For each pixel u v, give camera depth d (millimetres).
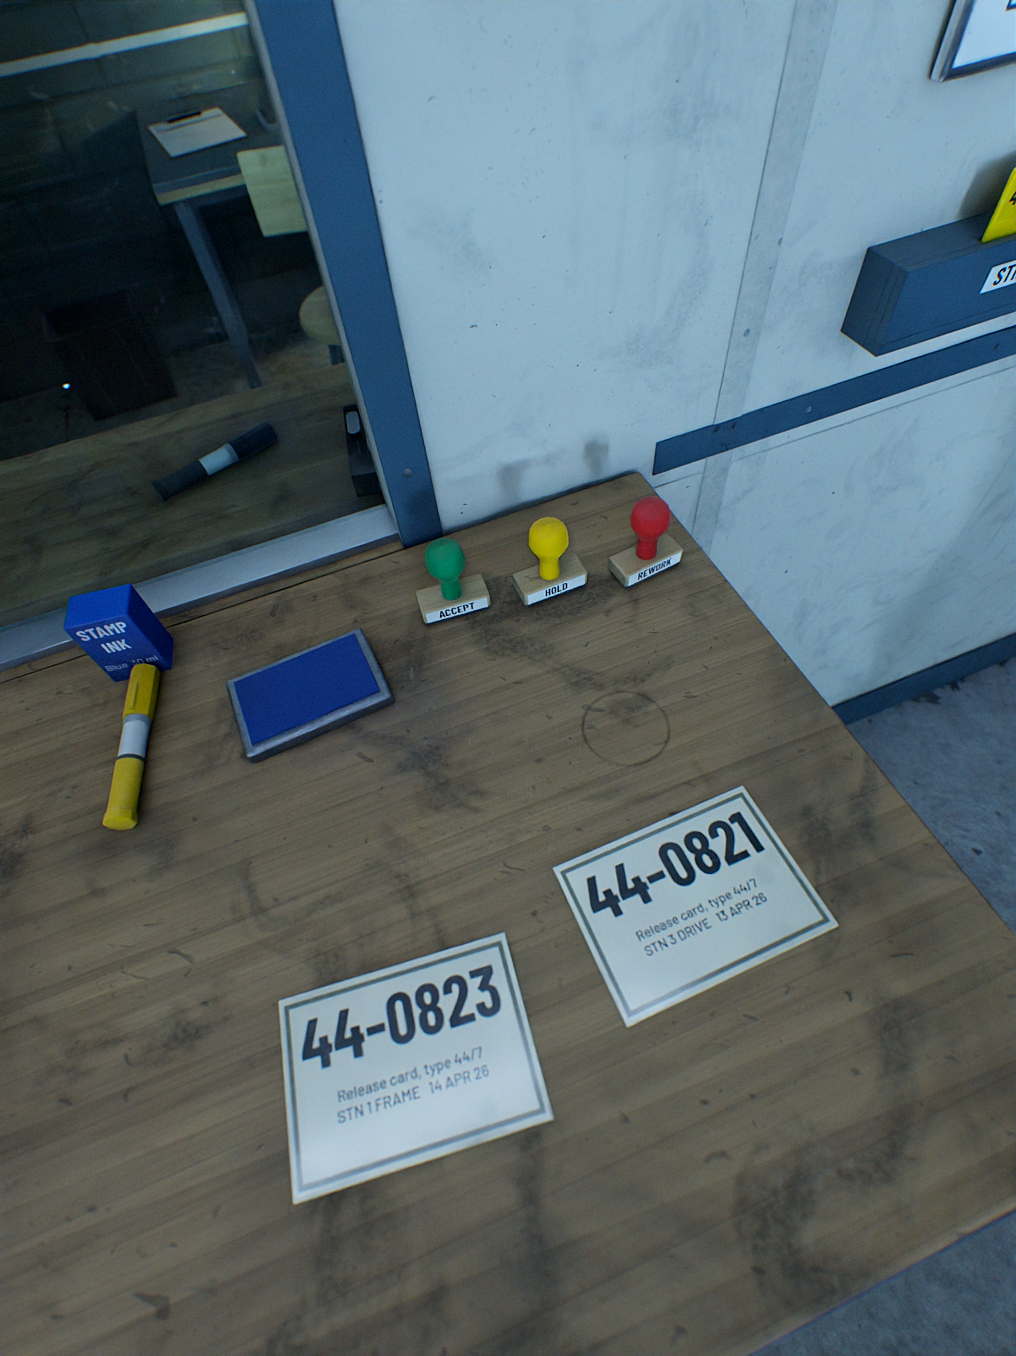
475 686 557
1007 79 528
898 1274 339
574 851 472
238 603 634
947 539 1056
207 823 508
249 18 386
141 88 2093
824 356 676
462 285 496
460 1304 344
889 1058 388
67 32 1952
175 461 766
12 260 2292
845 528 927
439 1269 352
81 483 757
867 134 521
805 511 863
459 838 484
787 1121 375
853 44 469
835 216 564
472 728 535
